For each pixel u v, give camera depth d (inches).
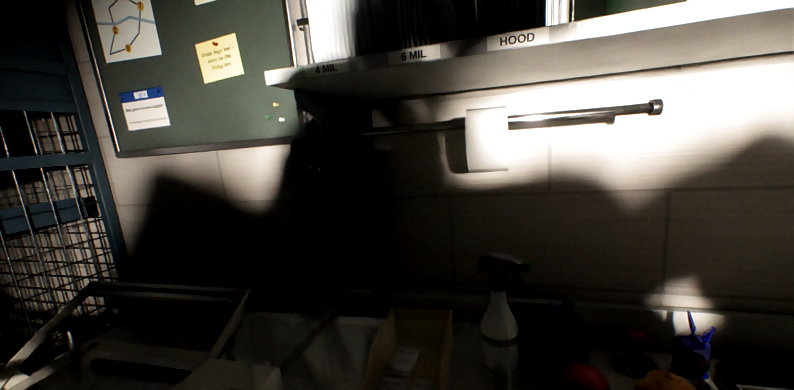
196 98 31.37
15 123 39.65
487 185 26.25
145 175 35.89
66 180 39.34
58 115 35.89
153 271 38.66
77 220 40.30
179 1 29.68
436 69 15.63
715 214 22.56
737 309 23.39
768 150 21.12
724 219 22.49
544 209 25.46
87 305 42.20
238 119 30.59
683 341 20.76
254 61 28.91
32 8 31.98
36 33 32.26
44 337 26.68
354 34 15.67
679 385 18.25
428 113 26.33
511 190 25.83
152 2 30.46
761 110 20.81
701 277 23.56
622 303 25.34
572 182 24.52
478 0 23.71
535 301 26.41
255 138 30.51
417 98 26.32
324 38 16.32
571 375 19.37
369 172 26.40
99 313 41.76
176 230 36.35
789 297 22.45
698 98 21.50
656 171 22.94
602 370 23.21
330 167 26.80
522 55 14.08
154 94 32.55
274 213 32.34
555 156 24.47
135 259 39.05
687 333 23.77
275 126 29.68
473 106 25.30
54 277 43.80
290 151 30.43
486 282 27.93
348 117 23.51
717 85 21.11
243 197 32.96
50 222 33.16
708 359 20.42
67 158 33.86
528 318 26.69
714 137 21.70
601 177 23.93
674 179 22.76
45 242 42.79
